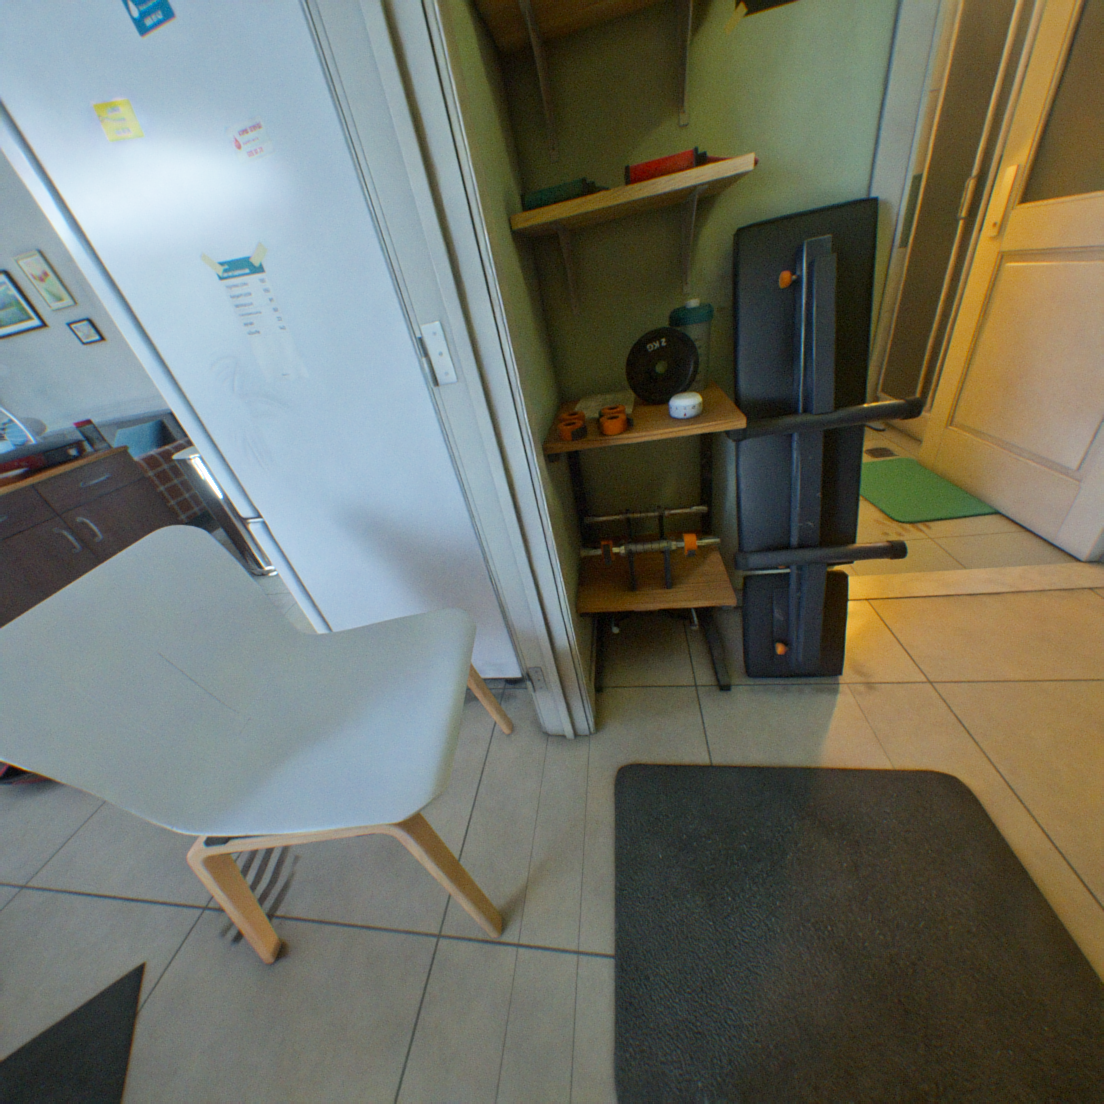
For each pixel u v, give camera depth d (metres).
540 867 0.917
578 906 0.848
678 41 0.782
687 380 0.929
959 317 1.703
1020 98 1.375
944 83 1.849
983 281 1.580
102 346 3.068
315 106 0.624
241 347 0.834
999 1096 0.581
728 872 0.844
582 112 0.853
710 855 0.873
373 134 0.528
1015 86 1.554
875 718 1.054
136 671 0.689
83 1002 0.866
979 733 0.980
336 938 0.878
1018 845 0.802
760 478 1.020
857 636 1.269
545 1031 0.714
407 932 0.864
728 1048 0.659
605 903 0.844
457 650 0.879
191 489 2.946
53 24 0.612
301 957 0.862
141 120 0.659
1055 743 0.934
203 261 0.757
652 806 0.972
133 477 2.105
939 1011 0.652
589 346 1.086
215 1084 0.733
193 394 0.903
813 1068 0.629
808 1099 0.607
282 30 0.585
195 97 0.636
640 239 0.952
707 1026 0.682
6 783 1.301
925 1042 0.630
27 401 3.407
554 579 0.884
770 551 0.974
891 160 0.824
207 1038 0.785
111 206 0.730
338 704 0.835
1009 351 1.512
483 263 0.592
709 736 1.094
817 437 0.920
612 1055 0.679
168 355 0.863
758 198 0.889
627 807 0.980
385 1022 0.759
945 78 1.842
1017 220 1.429
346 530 1.052
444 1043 0.724
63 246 2.730
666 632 1.425
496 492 0.783
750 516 1.055
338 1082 0.709
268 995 0.821
